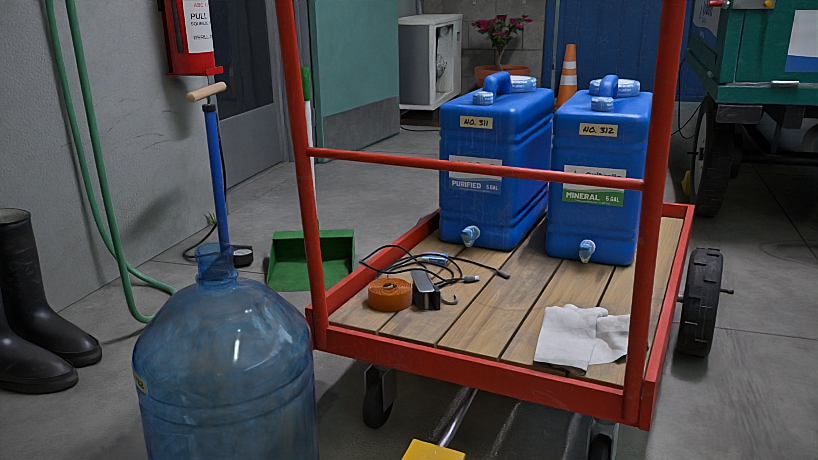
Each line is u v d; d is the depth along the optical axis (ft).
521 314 4.129
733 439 4.381
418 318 4.096
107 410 4.768
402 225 8.361
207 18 7.204
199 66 7.233
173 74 7.340
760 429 4.476
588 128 4.557
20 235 5.176
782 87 6.543
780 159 8.085
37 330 5.340
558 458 4.219
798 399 4.792
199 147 8.123
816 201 9.044
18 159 5.687
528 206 5.324
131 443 4.419
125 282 5.420
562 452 4.272
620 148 4.522
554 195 4.799
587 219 4.760
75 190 6.315
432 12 16.511
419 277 4.342
